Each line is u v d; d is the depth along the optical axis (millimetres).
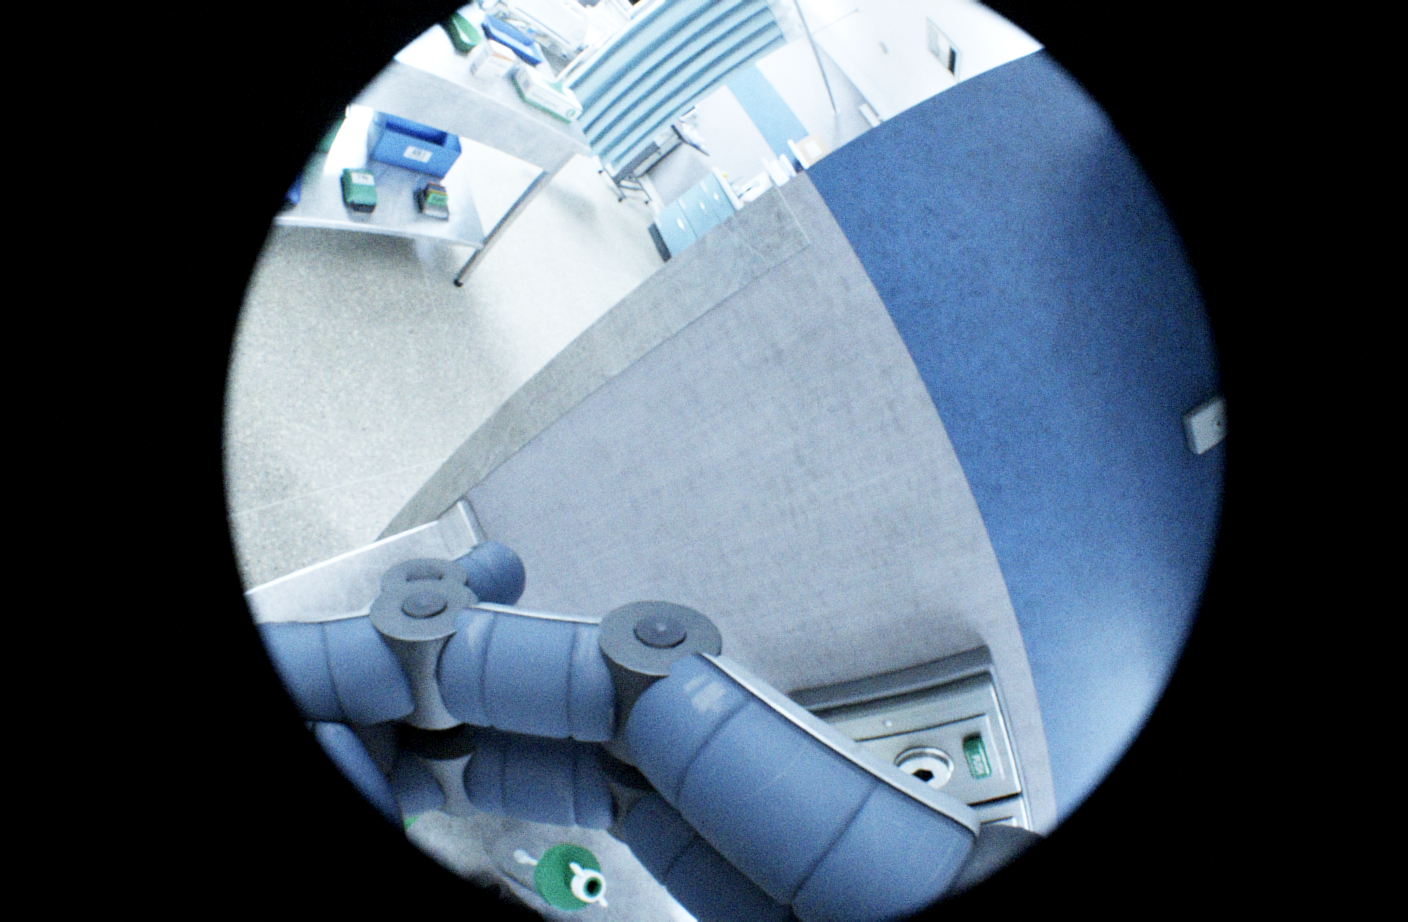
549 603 395
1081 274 178
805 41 3246
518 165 2356
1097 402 187
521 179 2330
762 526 284
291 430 856
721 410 280
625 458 320
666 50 1977
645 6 3769
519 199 1375
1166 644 177
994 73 169
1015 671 228
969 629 238
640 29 1808
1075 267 179
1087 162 160
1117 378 179
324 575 300
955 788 220
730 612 308
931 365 223
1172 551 174
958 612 239
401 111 735
